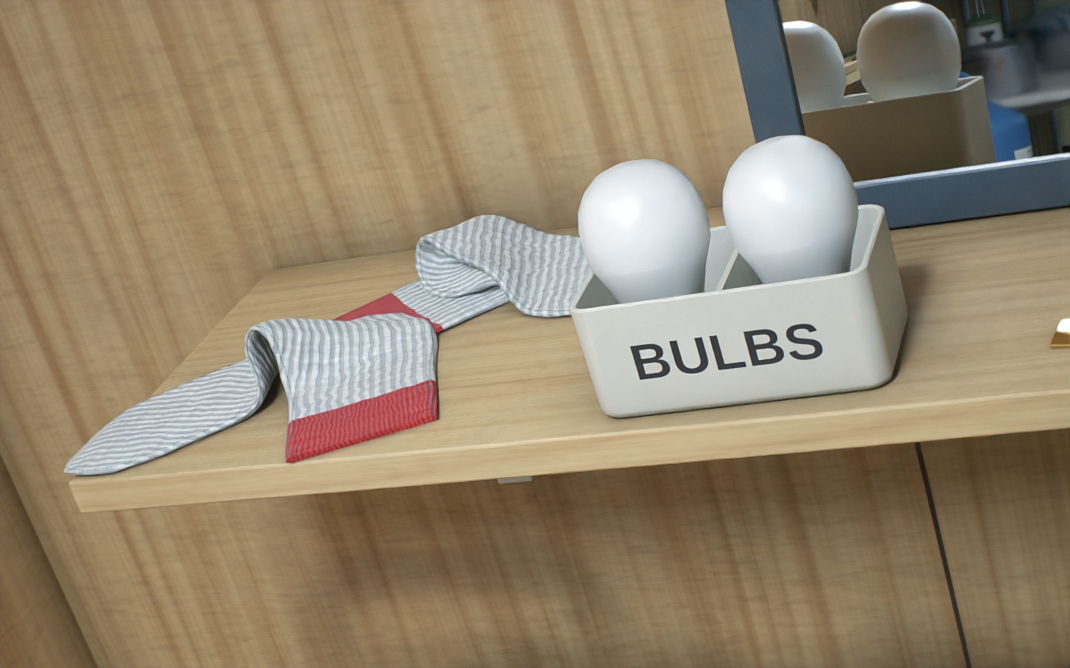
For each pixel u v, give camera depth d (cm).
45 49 124.2
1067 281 93.6
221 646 144.4
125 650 147.8
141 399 135.5
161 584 143.3
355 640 140.0
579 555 130.2
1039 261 96.4
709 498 124.8
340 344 107.7
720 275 96.8
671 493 125.6
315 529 136.2
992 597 121.8
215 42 120.1
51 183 129.1
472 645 136.8
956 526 120.2
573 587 131.6
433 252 115.6
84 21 122.3
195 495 102.8
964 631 123.7
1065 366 86.4
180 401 110.0
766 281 90.4
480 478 96.5
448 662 138.3
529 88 115.0
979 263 98.1
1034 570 120.0
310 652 141.9
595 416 94.9
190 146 124.3
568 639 133.9
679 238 90.3
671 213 90.0
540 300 108.5
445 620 136.5
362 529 134.9
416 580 135.6
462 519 131.8
